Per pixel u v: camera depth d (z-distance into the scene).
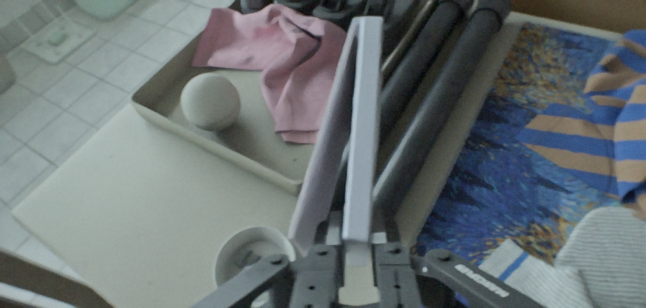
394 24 0.482
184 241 0.405
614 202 0.358
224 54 0.553
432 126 0.399
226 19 0.578
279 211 0.408
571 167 0.383
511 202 0.374
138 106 0.486
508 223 0.362
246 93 0.515
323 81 0.488
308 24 0.491
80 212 0.447
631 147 0.361
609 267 0.323
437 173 0.406
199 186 0.443
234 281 0.133
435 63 0.499
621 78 0.416
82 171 0.484
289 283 0.141
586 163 0.383
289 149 0.449
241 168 0.449
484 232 0.361
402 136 0.404
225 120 0.445
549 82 0.452
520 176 0.388
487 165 0.401
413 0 0.532
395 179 0.368
